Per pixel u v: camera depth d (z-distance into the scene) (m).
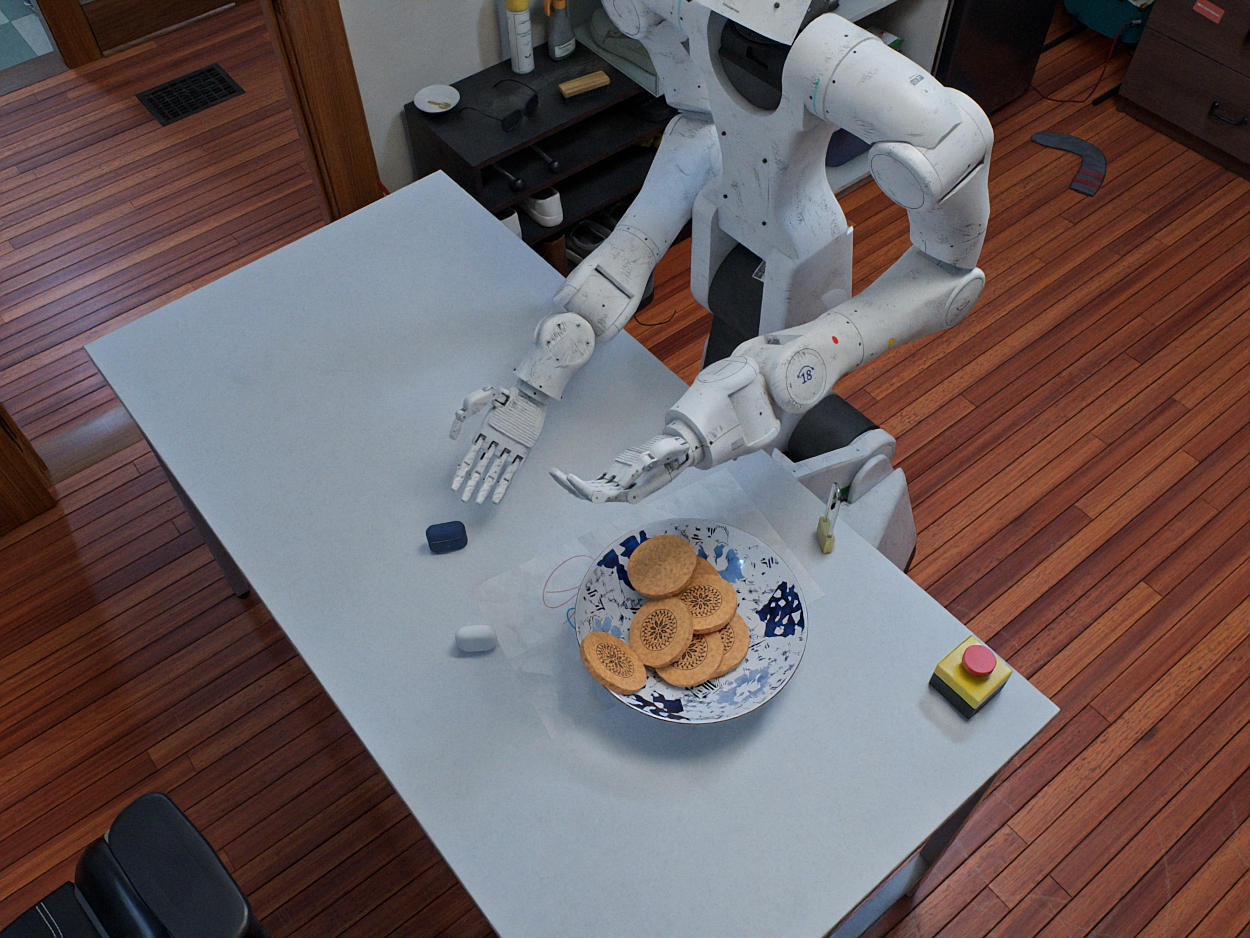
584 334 1.471
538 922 1.250
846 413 2.153
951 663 1.377
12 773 2.224
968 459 2.659
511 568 1.539
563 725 1.394
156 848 1.430
